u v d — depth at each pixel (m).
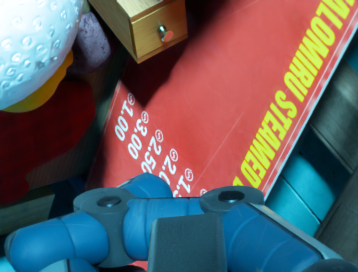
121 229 0.252
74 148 1.108
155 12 0.836
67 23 0.687
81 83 1.005
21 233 0.246
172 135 0.970
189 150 0.952
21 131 0.995
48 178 1.123
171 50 0.939
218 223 0.182
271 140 0.845
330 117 0.994
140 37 0.850
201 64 0.904
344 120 0.978
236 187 0.256
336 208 1.014
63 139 1.047
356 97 0.972
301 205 1.130
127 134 1.041
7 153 1.008
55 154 1.059
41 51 0.674
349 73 0.999
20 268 0.244
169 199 0.253
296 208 1.138
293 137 0.820
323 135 1.008
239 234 0.232
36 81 0.699
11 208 1.313
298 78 0.798
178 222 0.183
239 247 0.230
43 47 0.672
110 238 0.252
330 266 0.206
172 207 0.250
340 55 0.754
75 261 0.245
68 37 0.698
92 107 1.042
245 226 0.232
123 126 1.044
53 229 0.246
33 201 1.331
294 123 0.815
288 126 0.822
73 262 0.244
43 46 0.672
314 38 0.773
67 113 1.017
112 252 0.253
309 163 1.102
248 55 0.845
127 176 1.061
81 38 0.938
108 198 0.259
